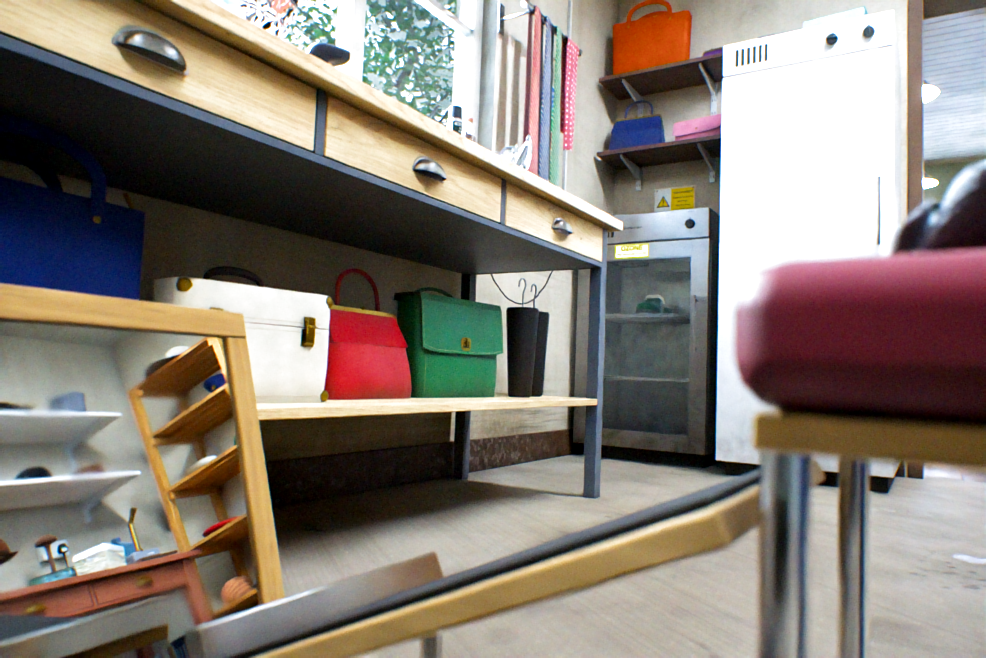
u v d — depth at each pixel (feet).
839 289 0.807
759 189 8.778
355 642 1.229
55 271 3.135
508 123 9.092
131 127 3.322
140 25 2.934
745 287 0.891
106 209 3.398
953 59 16.055
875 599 3.968
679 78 11.134
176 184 4.371
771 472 0.876
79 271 3.239
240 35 3.227
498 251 6.331
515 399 5.960
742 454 8.638
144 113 3.125
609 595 3.848
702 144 10.535
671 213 9.845
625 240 10.187
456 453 7.783
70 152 3.198
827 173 8.367
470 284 7.870
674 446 9.564
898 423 0.788
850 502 1.493
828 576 4.407
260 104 3.457
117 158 3.850
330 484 6.336
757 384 0.863
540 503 6.498
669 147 10.732
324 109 3.825
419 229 5.476
